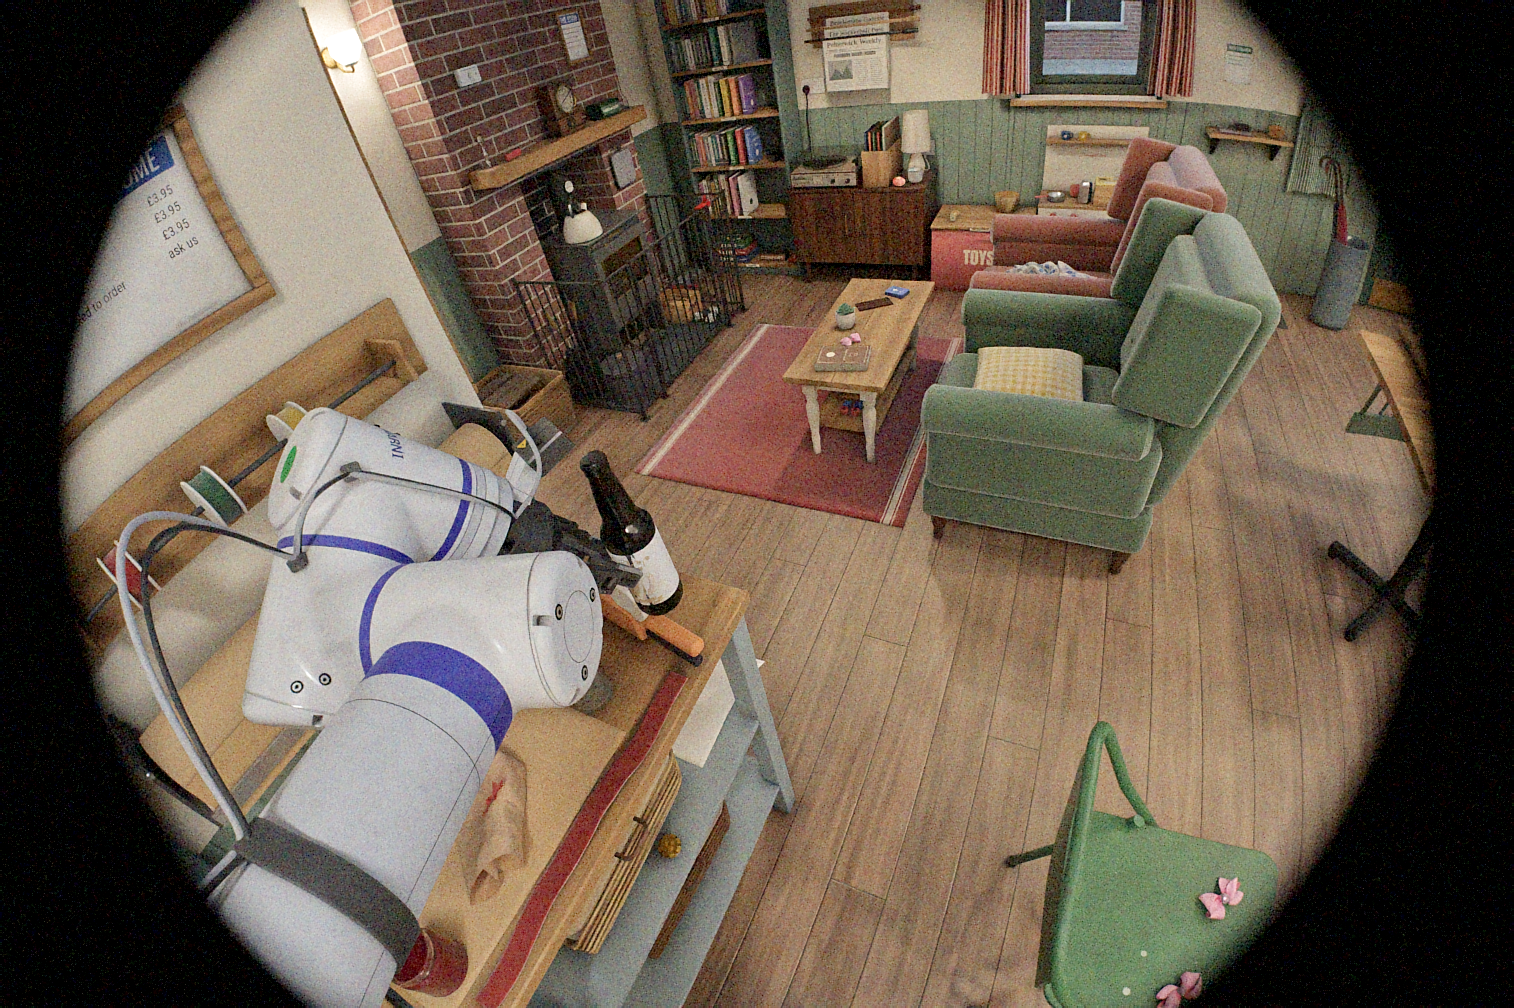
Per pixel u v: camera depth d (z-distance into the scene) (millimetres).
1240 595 1742
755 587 2111
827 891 1368
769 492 2464
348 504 405
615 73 3145
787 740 1678
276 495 411
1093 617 1796
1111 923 867
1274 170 2675
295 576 376
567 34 2781
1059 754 1511
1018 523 1894
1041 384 1833
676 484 2613
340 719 272
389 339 804
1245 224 2916
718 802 1065
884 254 3568
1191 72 2516
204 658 646
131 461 549
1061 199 3101
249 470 621
